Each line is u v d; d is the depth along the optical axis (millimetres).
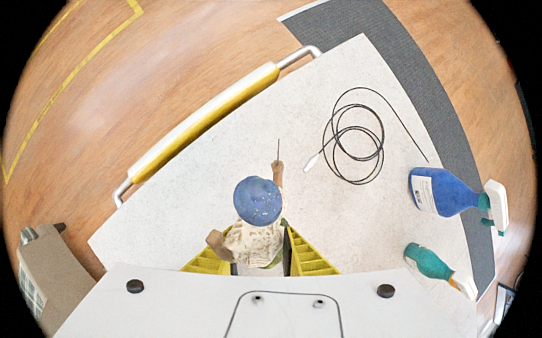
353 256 503
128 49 1197
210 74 1275
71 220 1244
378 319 53
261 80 525
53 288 768
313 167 478
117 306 52
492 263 1686
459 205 352
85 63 1161
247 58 1288
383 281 70
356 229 498
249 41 1279
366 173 490
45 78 1111
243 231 108
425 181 435
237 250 108
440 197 398
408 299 59
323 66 463
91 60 1166
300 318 56
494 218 266
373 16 1332
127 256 454
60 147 1194
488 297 1759
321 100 468
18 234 1171
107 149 1244
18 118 1094
